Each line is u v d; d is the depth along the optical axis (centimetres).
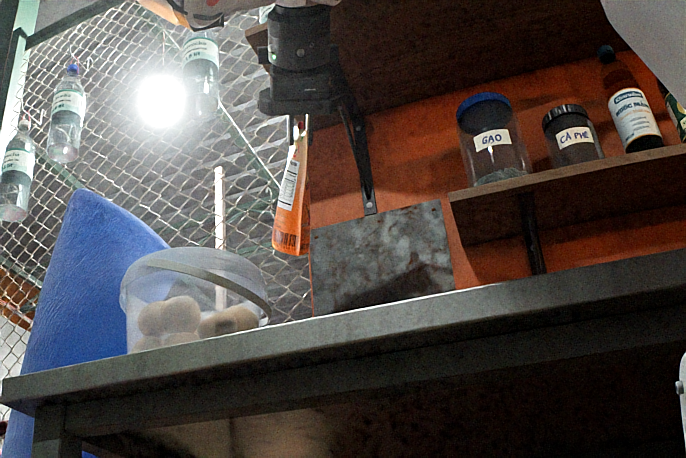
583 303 43.6
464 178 113.6
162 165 411.3
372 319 52.0
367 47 112.2
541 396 62.1
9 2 224.6
